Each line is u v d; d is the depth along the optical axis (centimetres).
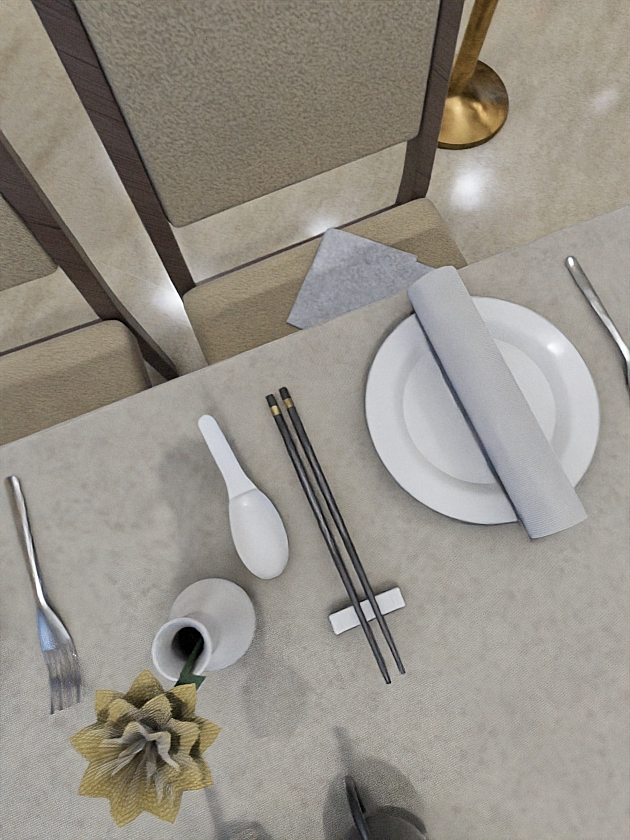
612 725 41.2
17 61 146.0
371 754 40.6
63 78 144.9
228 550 44.0
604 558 44.1
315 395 47.1
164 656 30.5
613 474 45.7
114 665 41.9
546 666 42.2
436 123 74.2
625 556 44.1
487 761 40.6
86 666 41.9
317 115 64.6
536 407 46.2
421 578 43.6
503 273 49.9
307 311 79.5
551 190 138.2
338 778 40.2
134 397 46.9
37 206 60.3
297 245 88.5
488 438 41.5
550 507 39.0
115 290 130.8
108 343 79.0
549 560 44.0
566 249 50.5
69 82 144.6
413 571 43.7
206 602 36.1
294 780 40.2
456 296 42.6
